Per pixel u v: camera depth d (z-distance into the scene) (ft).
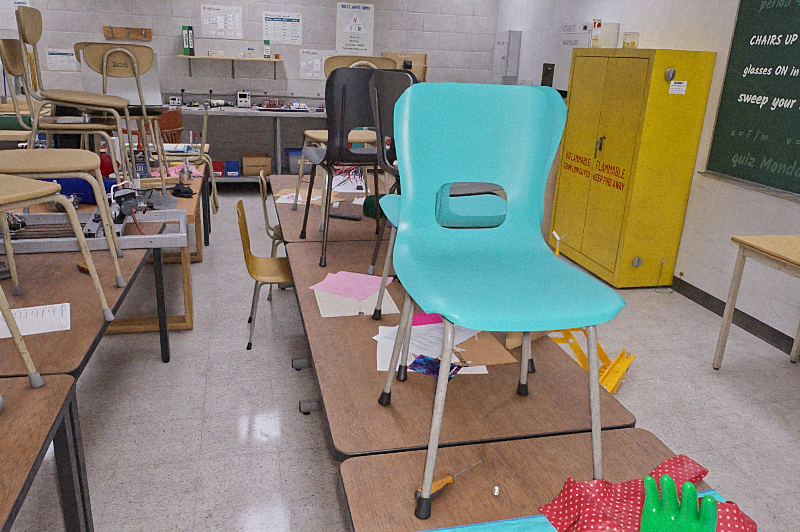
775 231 12.268
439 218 5.122
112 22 21.896
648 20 15.830
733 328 13.125
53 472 7.810
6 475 4.036
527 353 5.086
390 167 7.219
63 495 5.417
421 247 4.541
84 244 6.029
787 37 11.795
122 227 8.650
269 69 23.585
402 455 4.428
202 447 8.432
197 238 15.295
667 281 15.210
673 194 14.460
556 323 3.592
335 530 7.089
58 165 6.577
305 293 7.267
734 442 9.123
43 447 4.353
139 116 11.209
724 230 13.568
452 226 5.287
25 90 10.149
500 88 4.572
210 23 22.612
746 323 13.047
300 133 24.605
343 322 6.543
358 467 4.278
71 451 5.337
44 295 6.860
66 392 5.010
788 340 12.050
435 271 4.154
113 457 8.144
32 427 4.543
